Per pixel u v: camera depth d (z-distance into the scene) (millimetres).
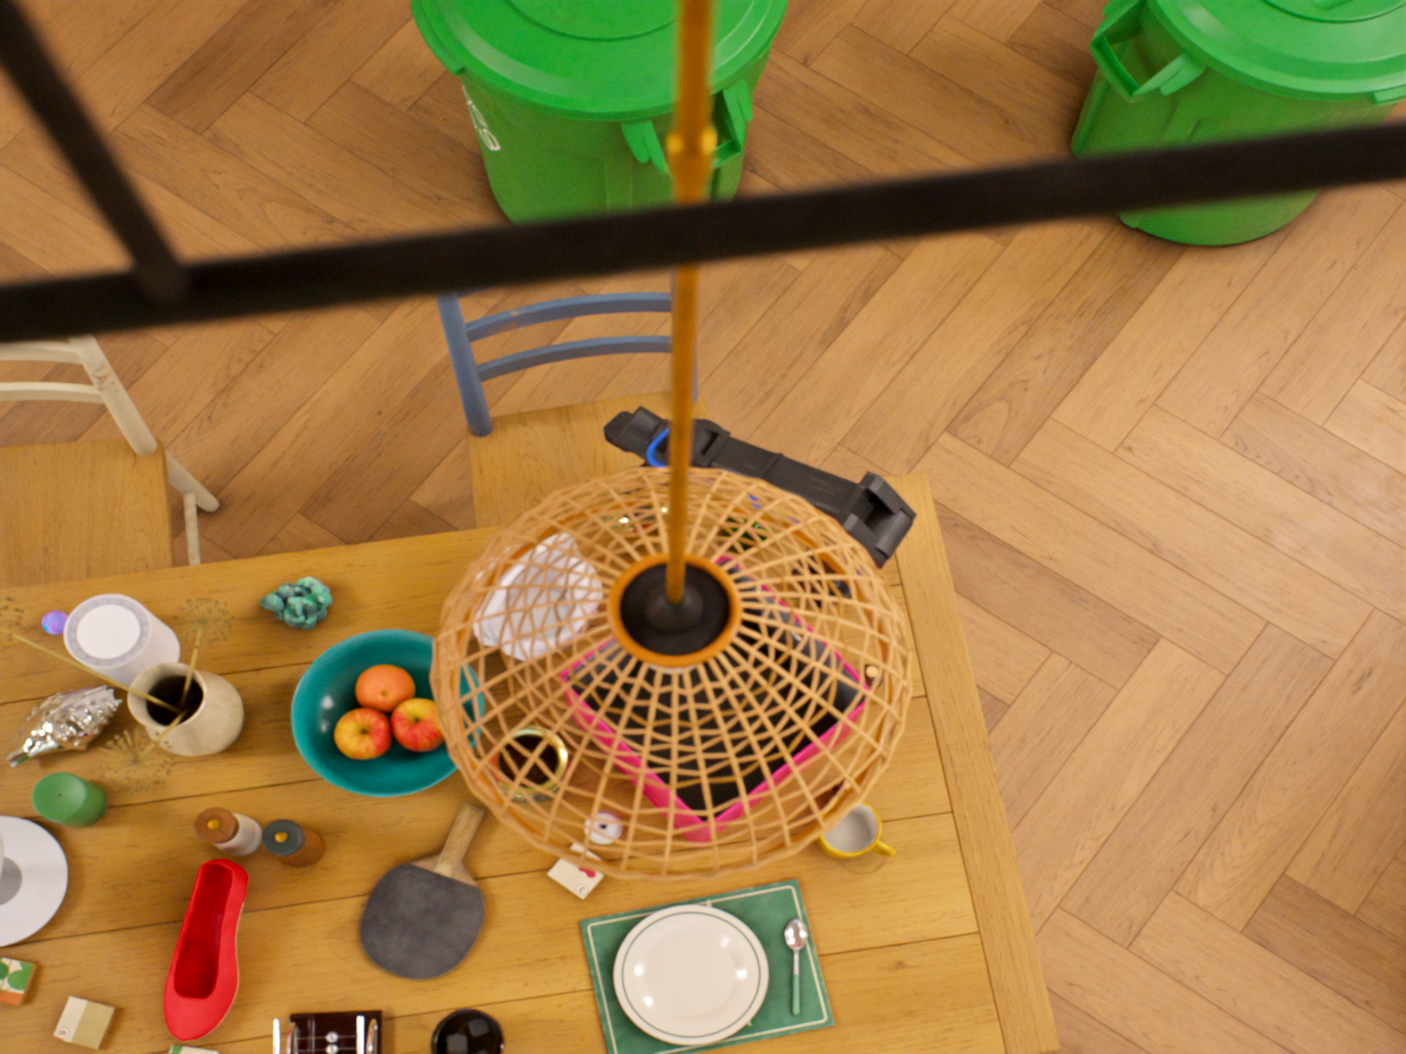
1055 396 3515
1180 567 3414
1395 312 3589
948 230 536
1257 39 2920
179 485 3158
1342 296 3597
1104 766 3293
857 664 2573
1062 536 3427
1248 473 3476
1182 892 3227
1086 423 3499
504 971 2430
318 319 3525
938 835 2501
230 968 2387
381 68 3700
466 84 3108
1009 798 3271
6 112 3646
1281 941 3204
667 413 2997
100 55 3692
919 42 3751
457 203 3610
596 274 529
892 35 3755
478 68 2897
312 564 2597
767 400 3497
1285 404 3522
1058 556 3414
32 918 2418
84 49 3695
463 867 2456
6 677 2535
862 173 3654
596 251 524
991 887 2481
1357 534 3443
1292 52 2914
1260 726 3323
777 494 1589
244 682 2542
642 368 3510
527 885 2466
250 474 3423
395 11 3742
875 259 3595
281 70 3692
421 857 2473
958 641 2587
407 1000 2415
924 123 3693
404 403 3475
